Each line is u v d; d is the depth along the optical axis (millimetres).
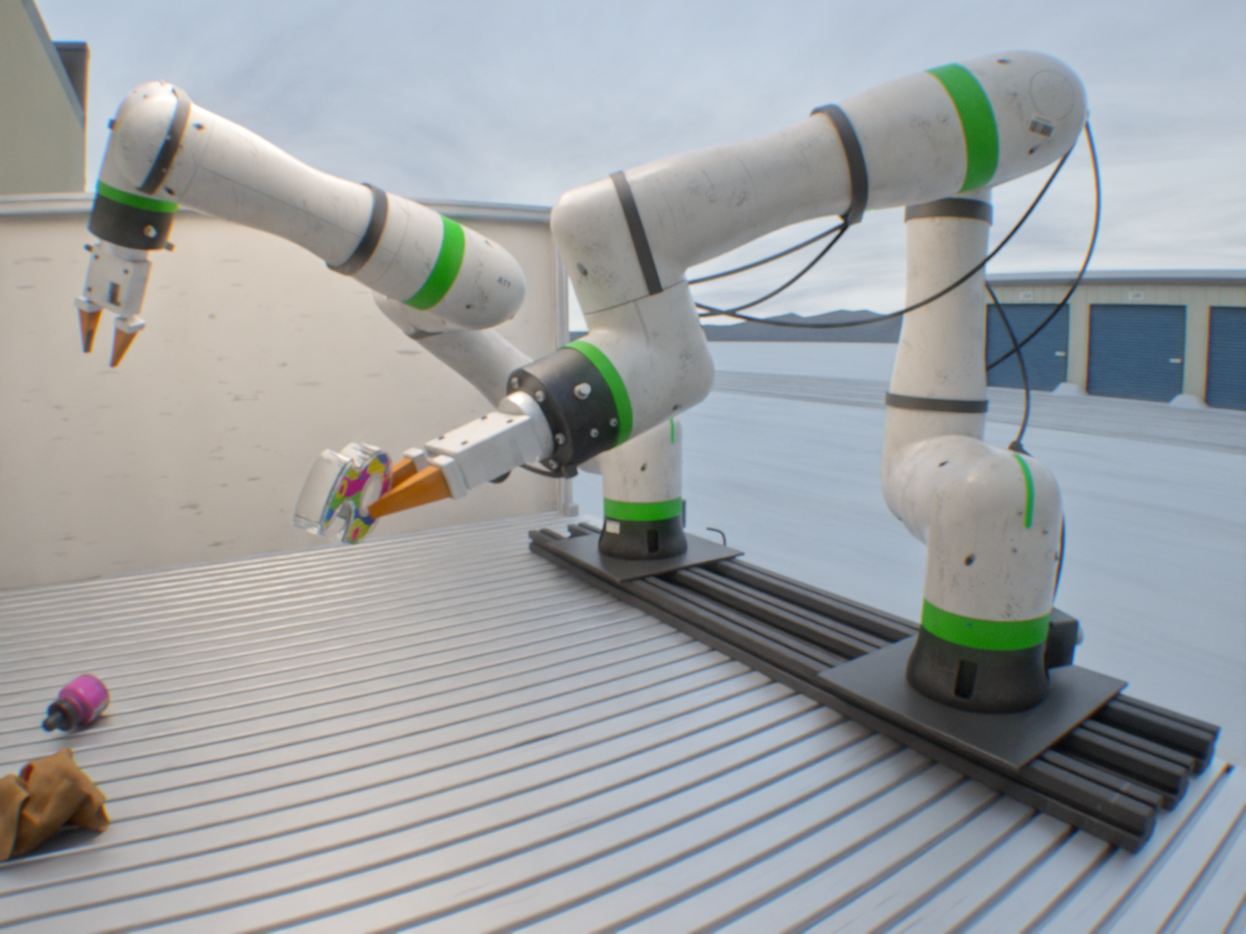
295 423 1426
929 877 526
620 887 548
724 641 968
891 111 615
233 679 878
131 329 843
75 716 703
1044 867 519
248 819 600
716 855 572
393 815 622
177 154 664
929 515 743
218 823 595
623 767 706
